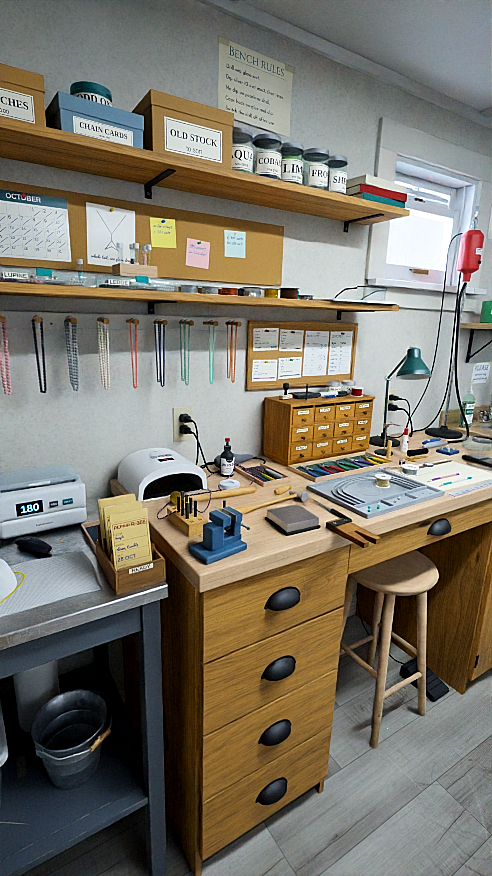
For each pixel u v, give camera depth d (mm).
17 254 1105
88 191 1165
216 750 1043
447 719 1626
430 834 1258
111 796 1065
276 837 1240
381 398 1953
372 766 1446
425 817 1301
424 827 1275
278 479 1370
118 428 1358
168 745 1207
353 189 1437
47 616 821
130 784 1094
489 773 1434
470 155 1864
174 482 1352
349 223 1637
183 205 1303
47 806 1040
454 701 1705
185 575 938
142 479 1198
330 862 1186
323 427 1566
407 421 2086
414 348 1545
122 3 1108
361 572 1462
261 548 985
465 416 2127
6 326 1125
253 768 1131
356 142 1570
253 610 1000
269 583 1006
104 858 1182
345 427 1626
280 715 1139
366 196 1418
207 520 1048
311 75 1420
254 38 1299
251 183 1199
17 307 1142
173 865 1171
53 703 1152
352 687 1757
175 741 1151
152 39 1161
